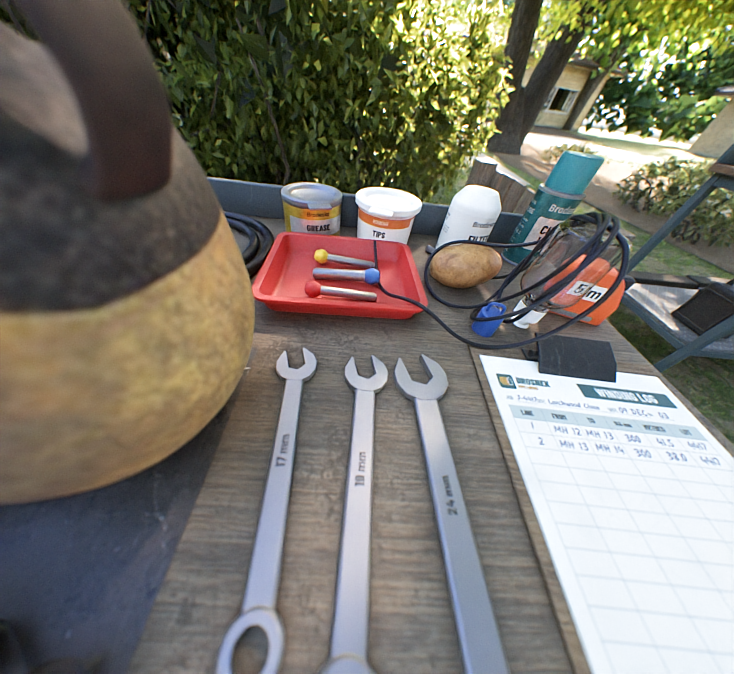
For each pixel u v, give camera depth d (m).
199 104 1.430
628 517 0.180
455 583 0.145
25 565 0.138
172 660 0.121
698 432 0.237
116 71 0.070
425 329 0.310
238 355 0.163
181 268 0.110
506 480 0.195
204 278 0.124
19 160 0.069
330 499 0.174
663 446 0.223
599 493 0.190
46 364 0.077
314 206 0.368
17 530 0.147
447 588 0.149
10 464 0.086
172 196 0.108
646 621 0.143
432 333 0.306
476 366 0.270
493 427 0.226
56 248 0.073
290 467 0.181
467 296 0.371
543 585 0.154
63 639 0.122
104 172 0.077
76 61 0.062
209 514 0.162
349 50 1.285
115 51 0.069
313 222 0.397
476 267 0.334
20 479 0.092
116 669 0.118
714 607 0.151
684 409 0.255
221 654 0.119
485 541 0.167
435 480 0.183
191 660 0.122
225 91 1.337
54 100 0.083
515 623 0.142
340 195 0.409
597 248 0.223
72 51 0.061
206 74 1.356
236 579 0.143
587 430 0.227
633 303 1.368
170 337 0.108
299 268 0.373
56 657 0.118
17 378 0.074
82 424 0.092
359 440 0.198
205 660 0.122
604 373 0.271
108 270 0.084
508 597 0.149
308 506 0.170
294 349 0.266
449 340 0.300
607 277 0.306
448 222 0.418
